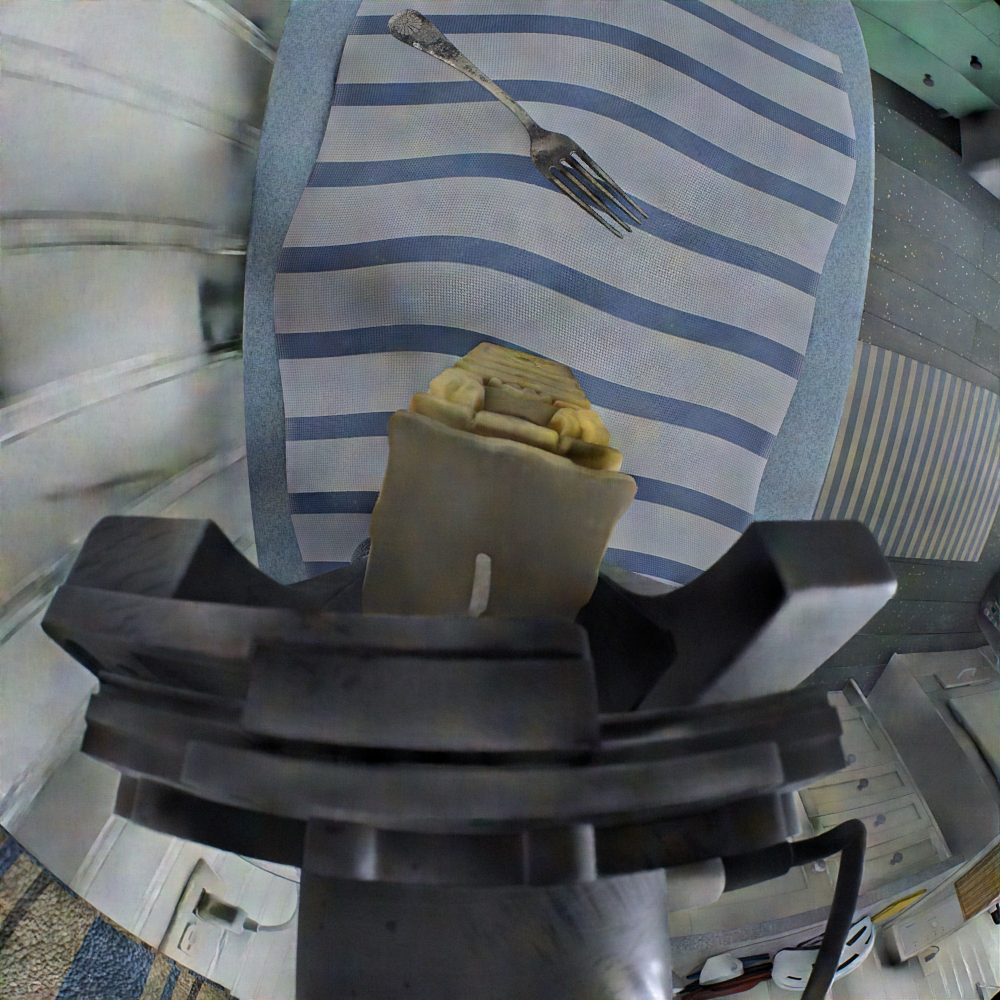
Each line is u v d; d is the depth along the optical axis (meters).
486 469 0.093
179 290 0.237
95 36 0.089
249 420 0.279
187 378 0.267
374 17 0.174
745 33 0.159
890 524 1.169
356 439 0.277
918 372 0.984
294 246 0.234
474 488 0.095
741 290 0.226
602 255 0.228
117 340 0.195
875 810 0.873
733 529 0.281
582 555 0.099
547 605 0.105
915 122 0.688
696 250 0.221
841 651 1.374
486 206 0.222
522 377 0.182
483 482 0.095
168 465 0.262
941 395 0.996
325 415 0.272
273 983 0.353
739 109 0.183
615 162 0.207
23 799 0.121
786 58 0.161
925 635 1.334
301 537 0.306
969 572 1.215
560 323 0.244
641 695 0.082
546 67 0.186
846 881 0.054
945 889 0.669
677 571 0.295
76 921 0.058
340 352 0.257
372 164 0.214
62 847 0.137
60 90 0.091
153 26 0.117
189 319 0.255
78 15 0.071
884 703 1.313
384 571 0.104
